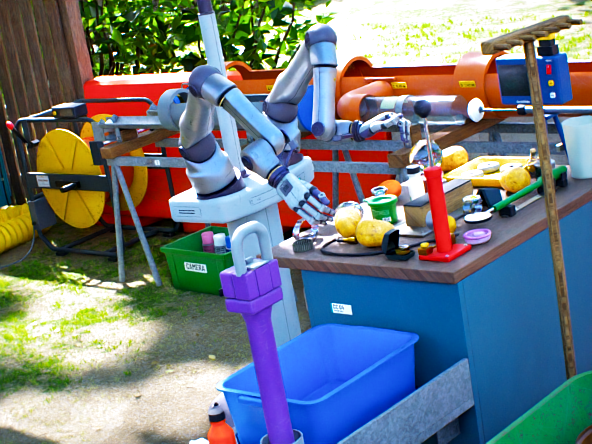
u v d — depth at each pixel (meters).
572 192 3.645
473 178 3.862
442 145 5.096
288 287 4.416
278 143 3.678
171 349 5.373
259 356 2.864
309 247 3.585
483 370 3.303
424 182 3.856
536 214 3.513
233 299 2.833
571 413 2.917
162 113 5.838
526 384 3.449
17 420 4.921
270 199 4.252
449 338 3.276
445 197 3.630
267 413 2.901
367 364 3.389
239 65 6.121
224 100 3.742
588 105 4.777
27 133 6.930
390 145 5.403
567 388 2.933
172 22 7.678
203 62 7.646
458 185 3.677
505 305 3.359
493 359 3.333
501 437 2.756
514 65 4.405
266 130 3.684
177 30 8.645
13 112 7.921
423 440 3.140
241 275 2.787
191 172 4.165
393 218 3.676
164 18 8.024
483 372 3.304
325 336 3.455
